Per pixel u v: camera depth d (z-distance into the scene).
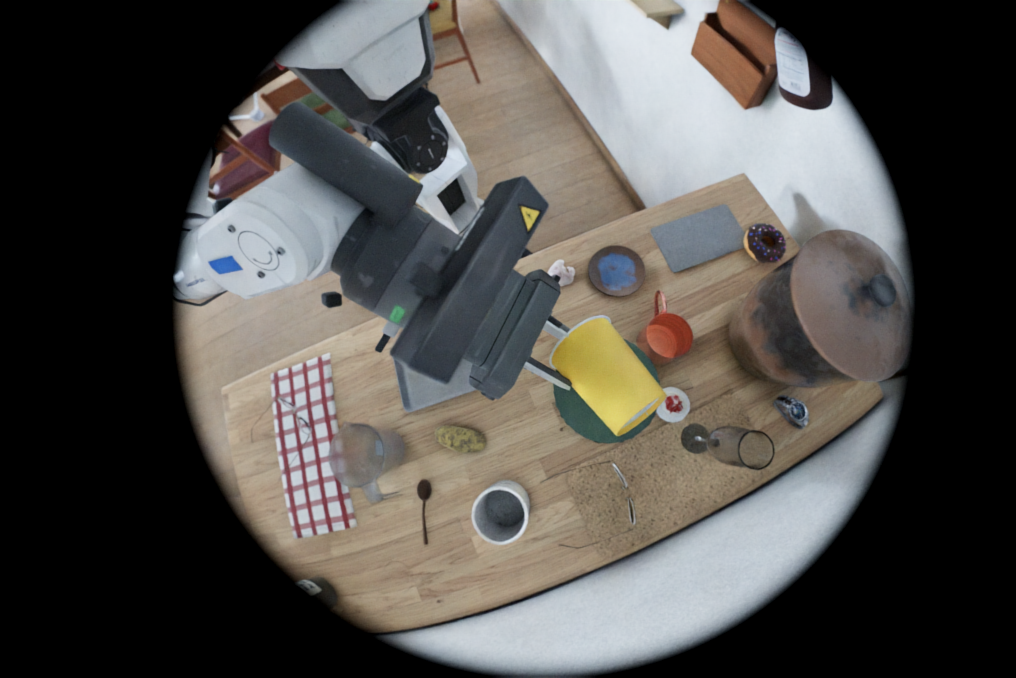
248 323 1.651
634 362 0.285
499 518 0.574
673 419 0.579
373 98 0.477
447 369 0.165
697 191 0.773
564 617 0.439
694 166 1.155
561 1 1.462
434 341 0.158
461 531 0.577
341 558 0.565
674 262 0.715
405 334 0.169
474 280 0.169
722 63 0.760
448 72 2.163
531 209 0.188
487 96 2.052
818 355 0.415
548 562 0.553
